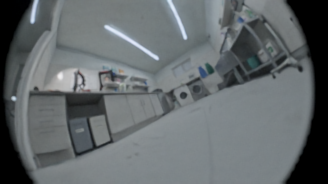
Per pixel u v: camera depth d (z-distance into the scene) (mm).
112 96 1289
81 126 722
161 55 3190
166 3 1233
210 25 1891
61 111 543
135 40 2025
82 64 1412
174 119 1265
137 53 2570
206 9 1439
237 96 734
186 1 1232
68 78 1050
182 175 186
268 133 108
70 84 1055
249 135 180
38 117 259
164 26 1882
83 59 1464
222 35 1597
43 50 374
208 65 2964
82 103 1095
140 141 737
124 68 2702
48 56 584
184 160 265
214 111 723
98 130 892
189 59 3553
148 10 1309
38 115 265
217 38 2036
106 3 825
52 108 451
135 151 517
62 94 611
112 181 201
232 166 122
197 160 232
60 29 654
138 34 1869
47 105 402
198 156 252
